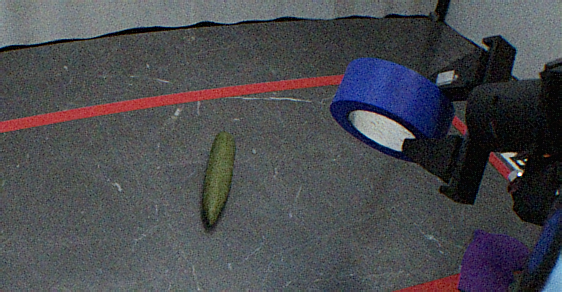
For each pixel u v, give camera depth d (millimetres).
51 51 1084
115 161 872
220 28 1149
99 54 1074
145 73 1030
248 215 798
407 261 743
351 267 737
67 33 1108
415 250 755
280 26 1164
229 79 1020
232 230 780
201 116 945
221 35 1128
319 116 951
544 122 355
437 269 733
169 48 1090
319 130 926
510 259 739
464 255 741
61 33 1106
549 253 172
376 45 1131
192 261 746
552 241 174
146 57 1067
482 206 814
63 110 957
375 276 727
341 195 825
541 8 962
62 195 826
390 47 1129
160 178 847
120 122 934
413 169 867
